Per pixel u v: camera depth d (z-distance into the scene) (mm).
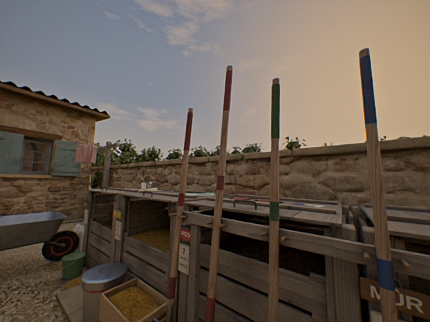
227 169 1955
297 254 1026
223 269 887
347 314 562
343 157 1324
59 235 2136
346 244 513
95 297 1155
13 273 1843
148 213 1803
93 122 4733
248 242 1242
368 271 542
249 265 804
